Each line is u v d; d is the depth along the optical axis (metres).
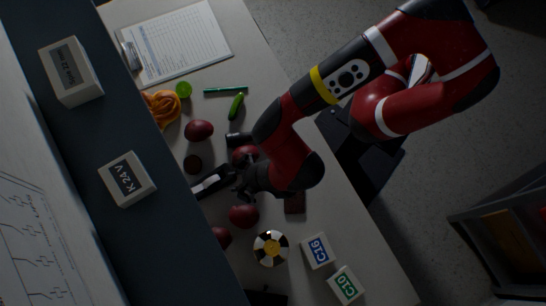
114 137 0.986
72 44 0.968
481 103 2.505
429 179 2.381
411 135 2.434
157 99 1.422
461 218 2.189
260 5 2.570
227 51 1.526
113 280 0.877
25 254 0.555
